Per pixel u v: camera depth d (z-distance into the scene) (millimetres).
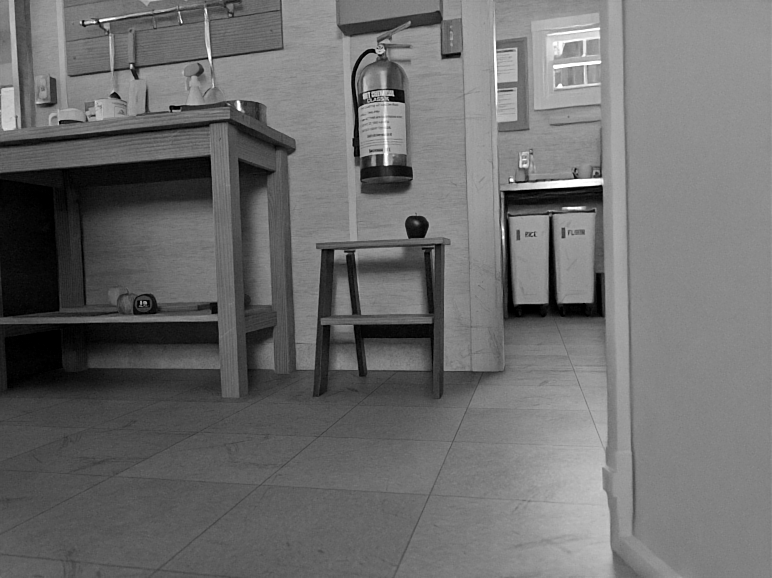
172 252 2406
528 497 978
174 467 1190
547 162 4438
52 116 2101
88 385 2111
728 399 580
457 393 1773
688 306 638
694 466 639
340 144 2219
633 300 751
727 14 561
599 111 4322
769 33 511
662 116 673
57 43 2493
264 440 1356
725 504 591
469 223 2102
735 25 551
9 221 2293
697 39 606
